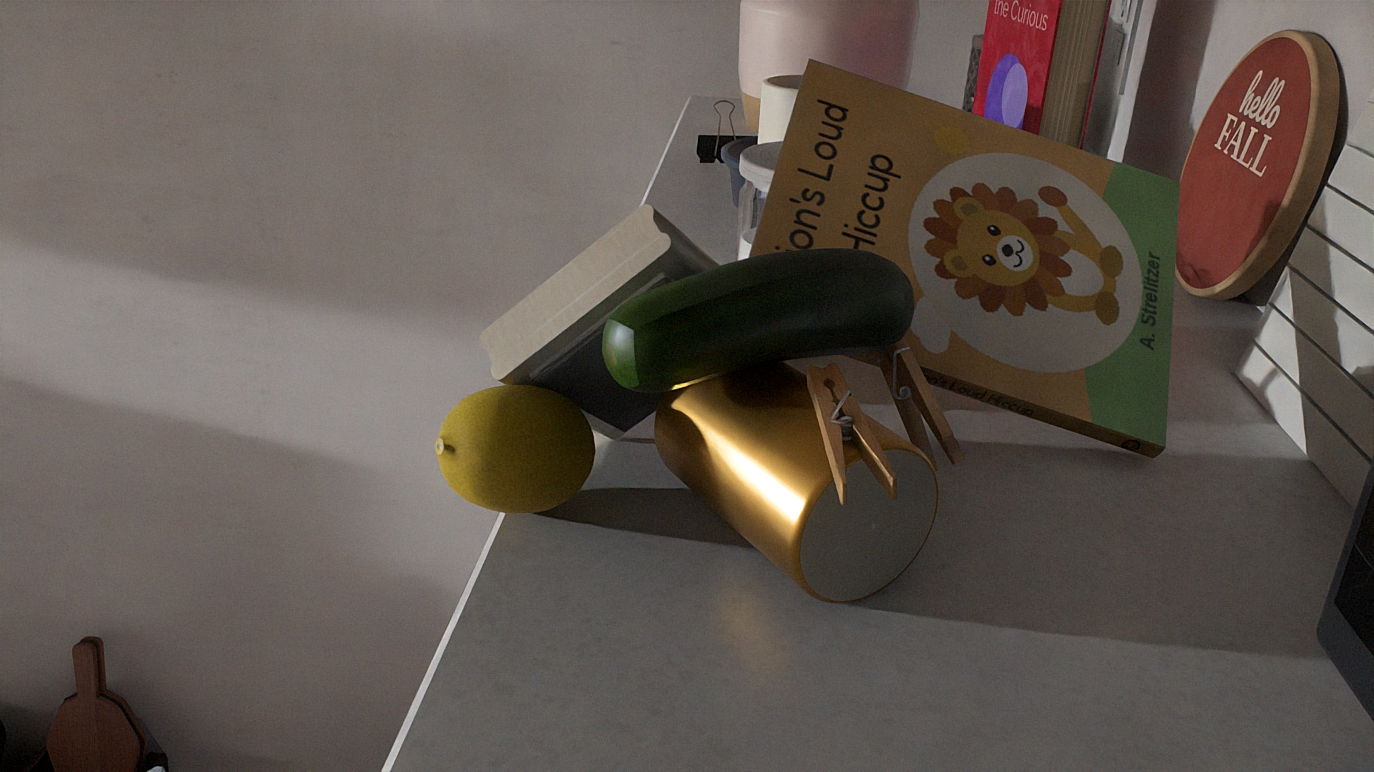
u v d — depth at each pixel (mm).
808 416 430
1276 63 724
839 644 412
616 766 352
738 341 441
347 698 1922
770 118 880
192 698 1949
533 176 1526
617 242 467
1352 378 545
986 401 549
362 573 1815
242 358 1675
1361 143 585
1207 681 403
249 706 1946
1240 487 534
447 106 1497
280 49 1486
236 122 1530
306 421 1710
